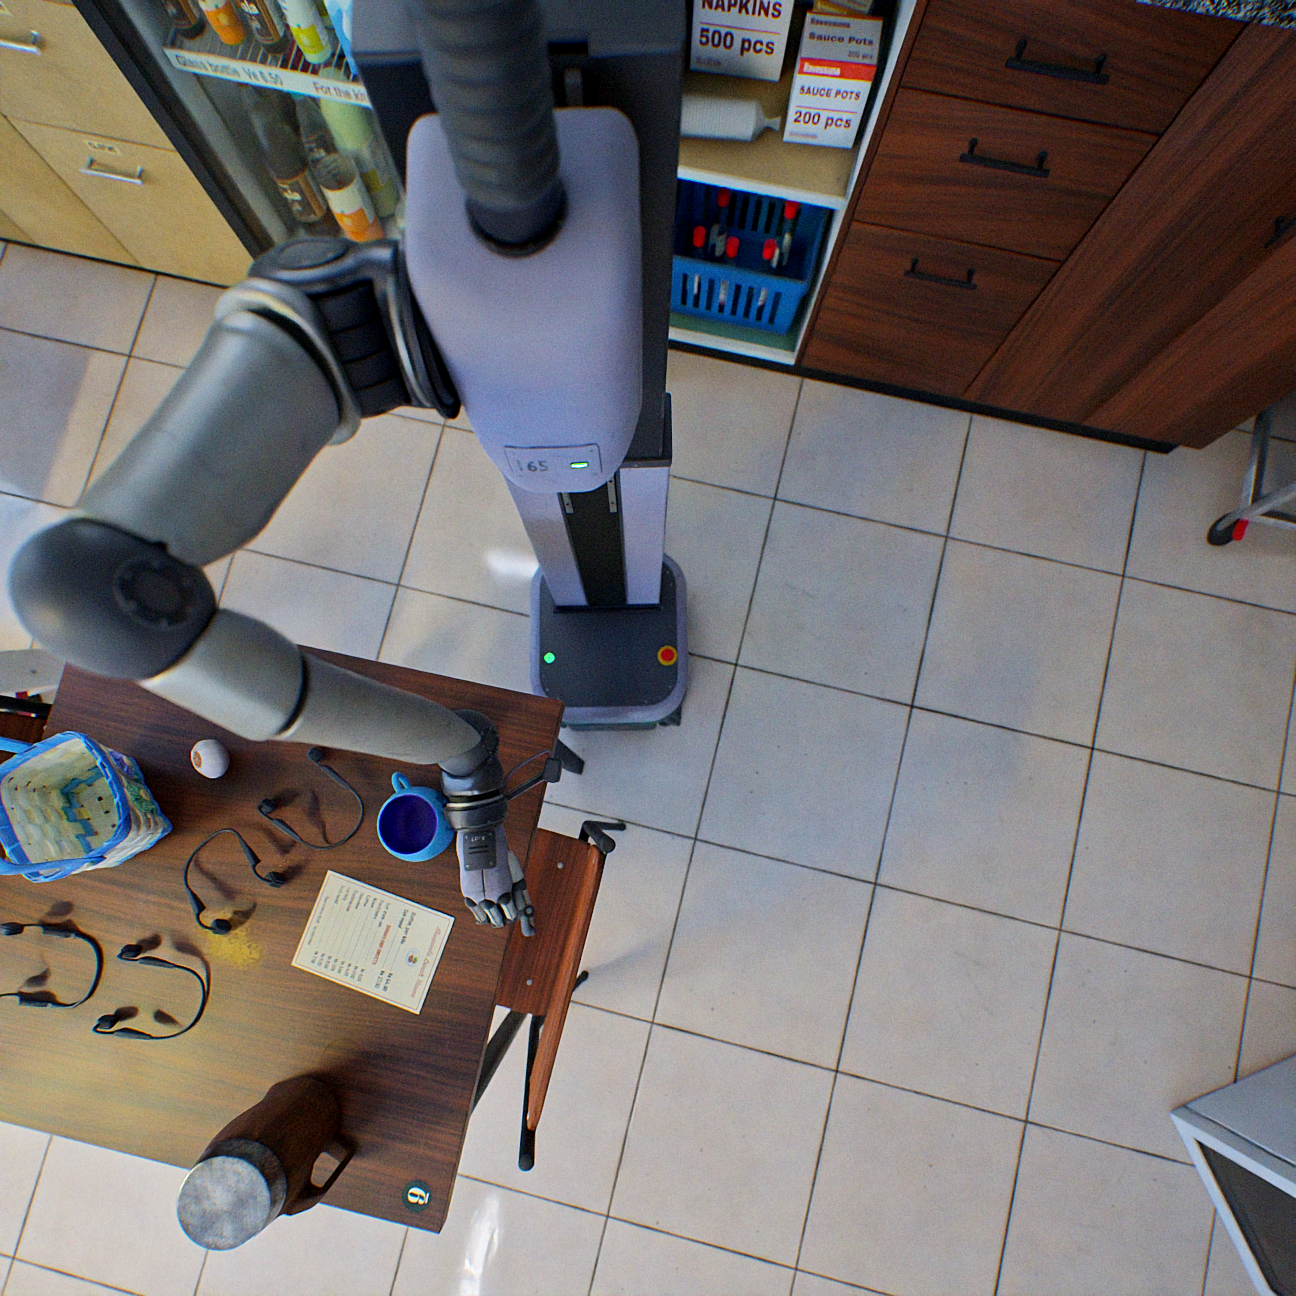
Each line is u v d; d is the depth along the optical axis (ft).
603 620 4.586
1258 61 2.816
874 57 3.503
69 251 5.506
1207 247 3.609
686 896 5.174
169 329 5.791
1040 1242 4.852
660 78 1.296
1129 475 5.428
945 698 5.280
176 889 2.818
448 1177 2.670
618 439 1.680
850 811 5.208
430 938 2.763
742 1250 4.899
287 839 2.828
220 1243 2.128
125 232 5.105
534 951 3.703
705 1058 5.046
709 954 5.124
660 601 4.565
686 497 5.509
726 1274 4.885
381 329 1.383
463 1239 4.958
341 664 2.901
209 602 1.109
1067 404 4.957
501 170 1.067
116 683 2.919
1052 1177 4.895
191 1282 4.978
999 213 3.702
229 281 5.382
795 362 5.224
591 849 2.953
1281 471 5.398
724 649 5.368
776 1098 5.003
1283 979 4.995
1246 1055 4.946
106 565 0.959
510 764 2.836
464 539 5.522
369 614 5.477
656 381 2.208
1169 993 5.006
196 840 2.837
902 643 5.335
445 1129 2.689
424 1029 2.732
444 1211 2.658
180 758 2.876
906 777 5.224
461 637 5.436
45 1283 5.004
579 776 5.293
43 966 2.799
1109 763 5.194
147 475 1.042
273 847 2.826
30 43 3.653
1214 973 5.012
